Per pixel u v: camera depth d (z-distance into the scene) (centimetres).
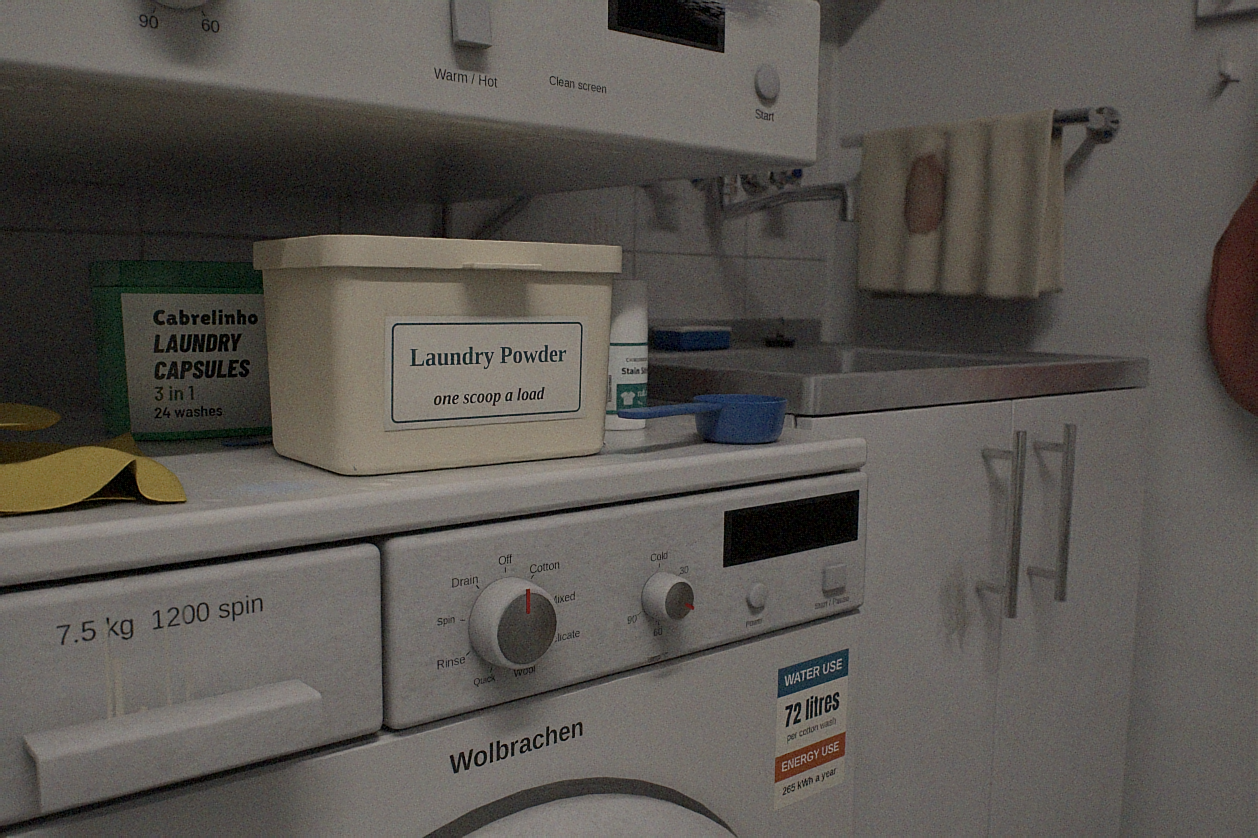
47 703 46.0
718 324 152.2
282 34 55.5
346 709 55.0
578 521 63.5
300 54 56.2
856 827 99.9
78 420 84.7
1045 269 136.1
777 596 74.9
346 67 57.9
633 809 64.9
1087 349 138.8
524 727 62.8
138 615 48.1
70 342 100.6
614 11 68.6
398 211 120.7
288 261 61.4
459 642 59.0
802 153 80.8
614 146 72.0
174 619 49.2
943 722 107.4
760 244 157.1
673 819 66.3
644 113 71.0
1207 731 130.3
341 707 54.9
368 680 55.7
